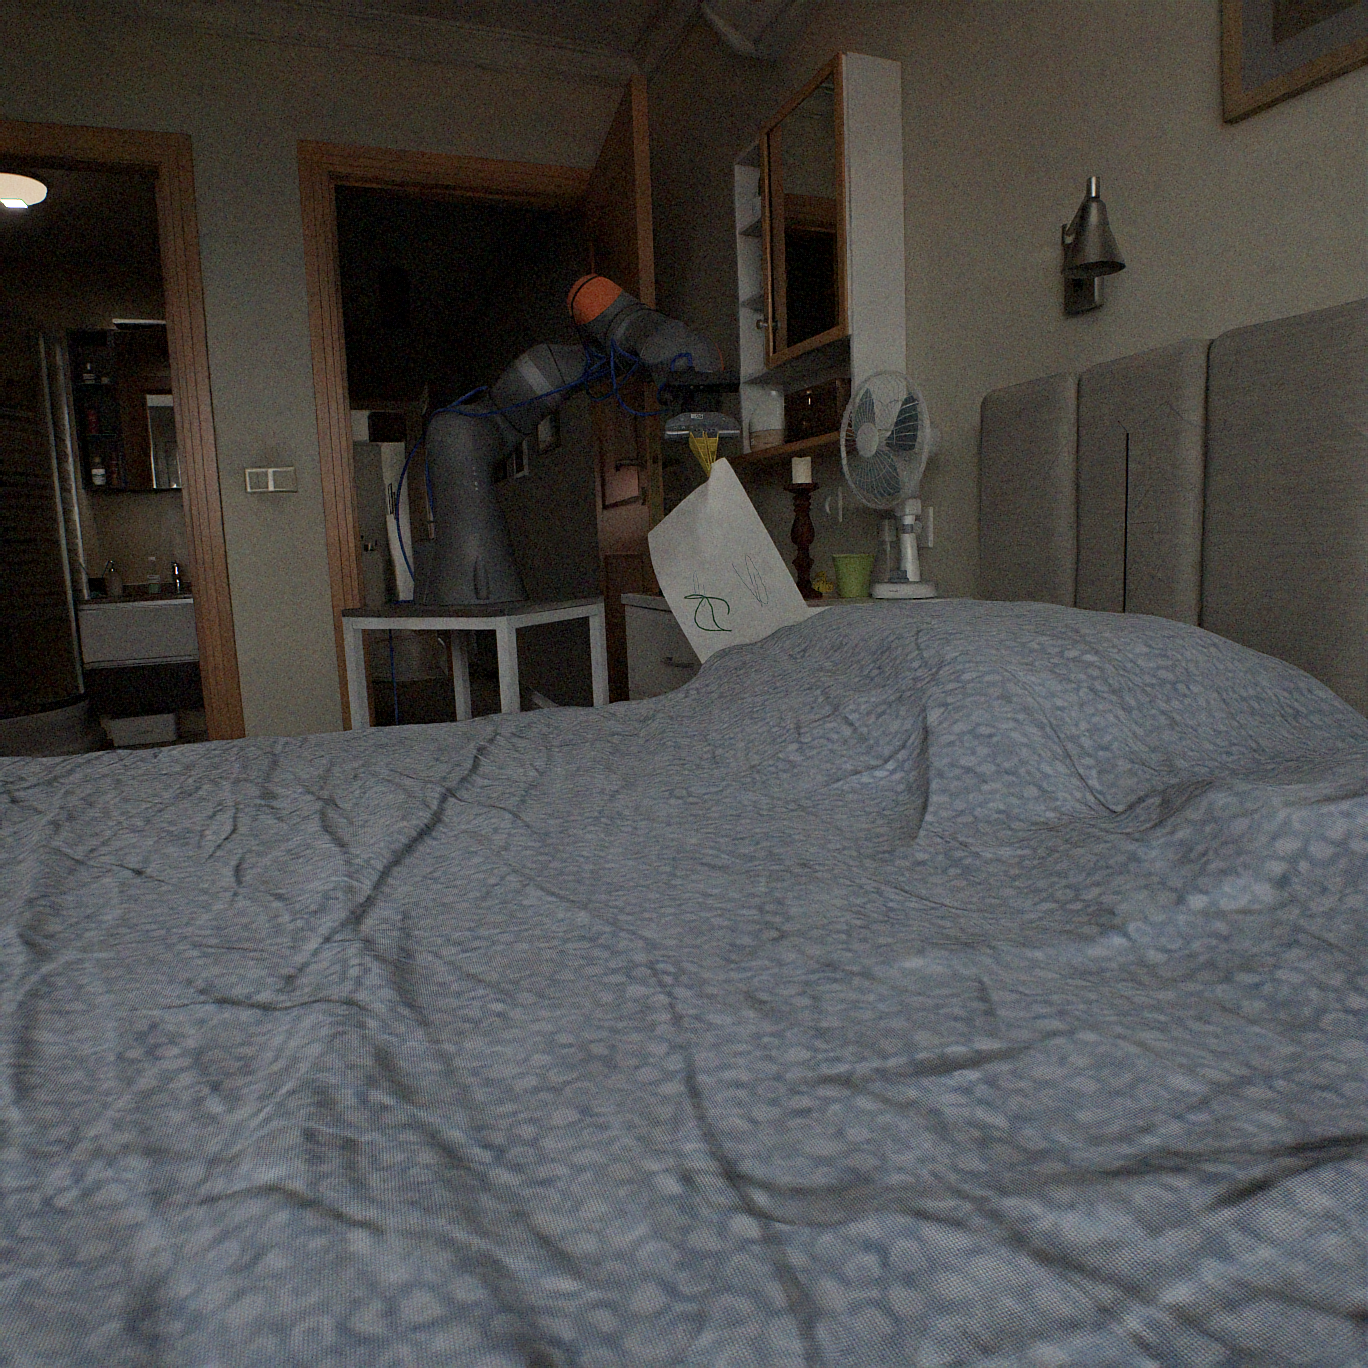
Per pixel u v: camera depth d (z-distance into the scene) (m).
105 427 4.356
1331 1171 0.304
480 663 7.123
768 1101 0.387
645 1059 0.420
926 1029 0.427
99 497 4.484
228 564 2.785
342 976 0.495
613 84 3.041
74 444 4.415
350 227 4.505
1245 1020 0.422
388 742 1.155
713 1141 0.359
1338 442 0.959
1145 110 1.291
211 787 0.954
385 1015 0.455
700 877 0.649
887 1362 0.258
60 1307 0.278
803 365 2.116
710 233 2.722
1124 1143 0.344
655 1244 0.304
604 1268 0.295
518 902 0.613
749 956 0.521
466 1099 0.395
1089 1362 0.253
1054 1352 0.257
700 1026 0.447
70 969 0.517
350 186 2.829
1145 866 0.551
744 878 0.639
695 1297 0.281
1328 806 0.501
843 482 2.158
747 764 0.901
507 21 2.774
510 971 0.516
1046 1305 0.273
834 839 0.702
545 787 0.912
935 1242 0.297
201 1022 0.462
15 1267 0.295
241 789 0.932
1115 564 1.277
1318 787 0.535
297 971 0.518
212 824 0.819
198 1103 0.392
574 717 1.283
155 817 0.845
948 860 0.649
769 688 1.057
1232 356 1.070
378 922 0.588
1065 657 0.838
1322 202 1.073
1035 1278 0.283
